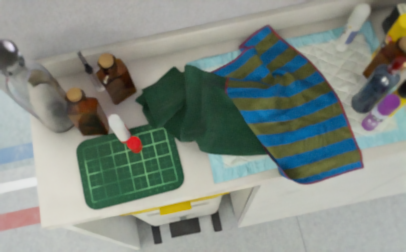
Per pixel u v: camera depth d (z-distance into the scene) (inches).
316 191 39.63
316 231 61.15
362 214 61.42
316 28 30.28
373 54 28.95
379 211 61.39
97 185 28.02
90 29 26.85
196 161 28.17
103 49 28.59
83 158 28.58
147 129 28.87
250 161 27.88
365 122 27.34
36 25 25.40
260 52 29.90
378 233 60.58
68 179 28.35
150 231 62.53
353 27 26.68
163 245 61.87
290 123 28.26
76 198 27.97
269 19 28.84
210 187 27.65
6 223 64.07
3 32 25.40
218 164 27.96
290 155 27.65
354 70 29.18
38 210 64.32
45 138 29.23
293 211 52.88
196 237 61.91
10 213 64.45
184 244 61.74
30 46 27.28
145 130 28.86
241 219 51.40
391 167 34.95
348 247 60.30
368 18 30.26
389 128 27.94
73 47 28.36
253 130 27.34
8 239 63.43
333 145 27.80
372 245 60.19
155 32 28.63
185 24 28.44
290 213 54.52
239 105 27.56
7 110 69.10
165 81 29.54
